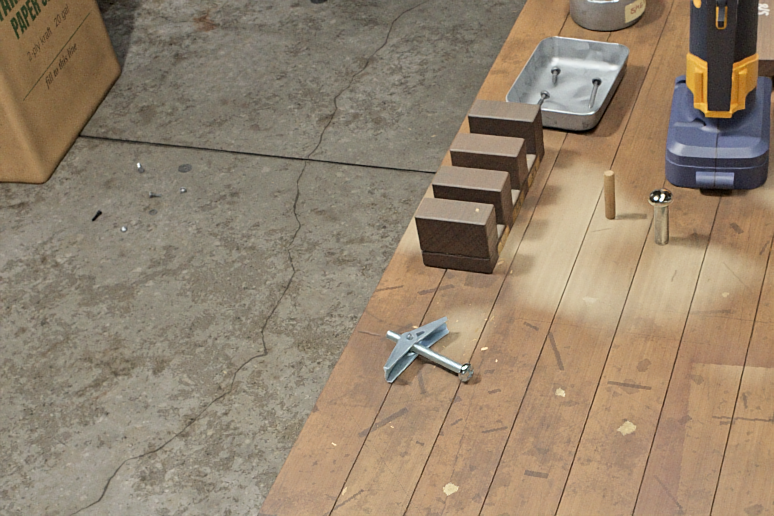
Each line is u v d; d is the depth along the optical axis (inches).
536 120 35.54
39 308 87.31
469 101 100.74
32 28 94.02
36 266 90.50
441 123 98.94
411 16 110.44
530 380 30.80
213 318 85.25
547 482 28.54
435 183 33.61
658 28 41.28
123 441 78.06
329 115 100.86
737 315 31.79
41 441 78.58
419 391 30.79
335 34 109.32
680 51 40.25
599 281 33.04
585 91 39.02
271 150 98.16
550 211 35.18
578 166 36.50
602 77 39.48
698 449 28.88
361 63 105.80
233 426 78.25
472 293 33.09
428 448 29.50
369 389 30.96
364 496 28.65
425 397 30.64
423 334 31.35
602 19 41.01
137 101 104.40
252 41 109.57
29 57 93.91
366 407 30.55
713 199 35.02
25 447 78.32
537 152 36.24
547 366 31.05
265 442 77.13
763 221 34.22
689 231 34.16
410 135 98.14
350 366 31.56
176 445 77.50
